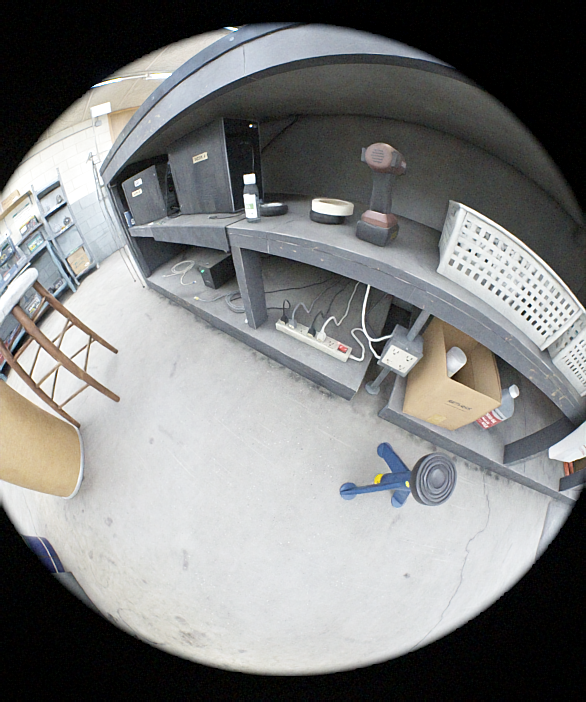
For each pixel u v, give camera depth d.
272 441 0.581
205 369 0.752
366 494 0.458
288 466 0.531
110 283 1.375
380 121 0.336
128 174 0.593
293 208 0.539
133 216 0.677
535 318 0.158
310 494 0.473
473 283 0.243
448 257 0.250
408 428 0.555
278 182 0.808
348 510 0.432
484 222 0.156
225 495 0.467
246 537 0.384
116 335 0.898
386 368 0.553
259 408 0.653
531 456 0.210
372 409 0.635
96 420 0.570
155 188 0.555
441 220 0.526
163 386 0.700
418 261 0.310
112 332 0.918
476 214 0.156
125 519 0.343
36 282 0.267
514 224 0.285
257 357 0.785
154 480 0.467
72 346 0.862
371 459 0.528
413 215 0.594
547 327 0.137
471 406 0.347
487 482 0.369
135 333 0.898
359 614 0.163
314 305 0.833
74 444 0.430
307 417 0.630
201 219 0.519
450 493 0.210
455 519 0.326
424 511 0.383
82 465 0.417
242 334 0.772
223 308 0.837
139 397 0.662
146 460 0.507
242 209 0.539
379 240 0.326
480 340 0.251
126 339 0.873
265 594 0.249
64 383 0.669
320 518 0.423
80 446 0.462
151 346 0.835
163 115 0.161
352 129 0.423
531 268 0.125
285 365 0.745
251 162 0.438
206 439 0.579
